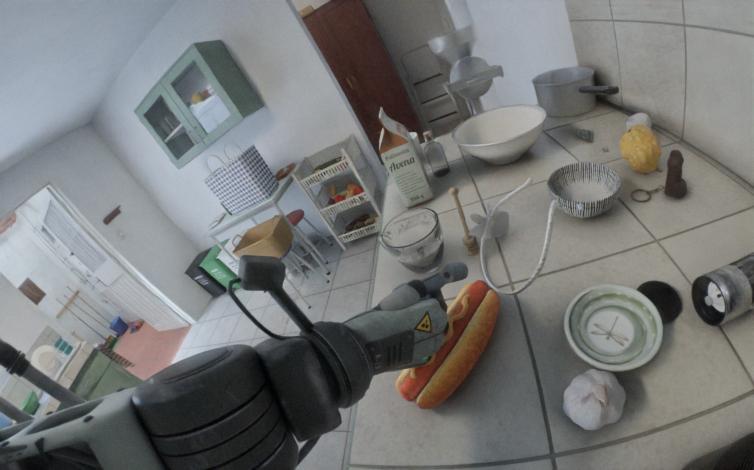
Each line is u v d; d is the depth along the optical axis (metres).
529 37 0.783
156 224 2.542
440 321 0.216
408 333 0.203
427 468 0.221
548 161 0.460
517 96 1.244
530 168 0.471
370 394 0.307
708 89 0.218
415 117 2.870
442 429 0.242
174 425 0.101
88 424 0.087
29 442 0.068
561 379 0.220
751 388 0.108
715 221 0.214
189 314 2.666
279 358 0.152
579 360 0.222
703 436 0.116
